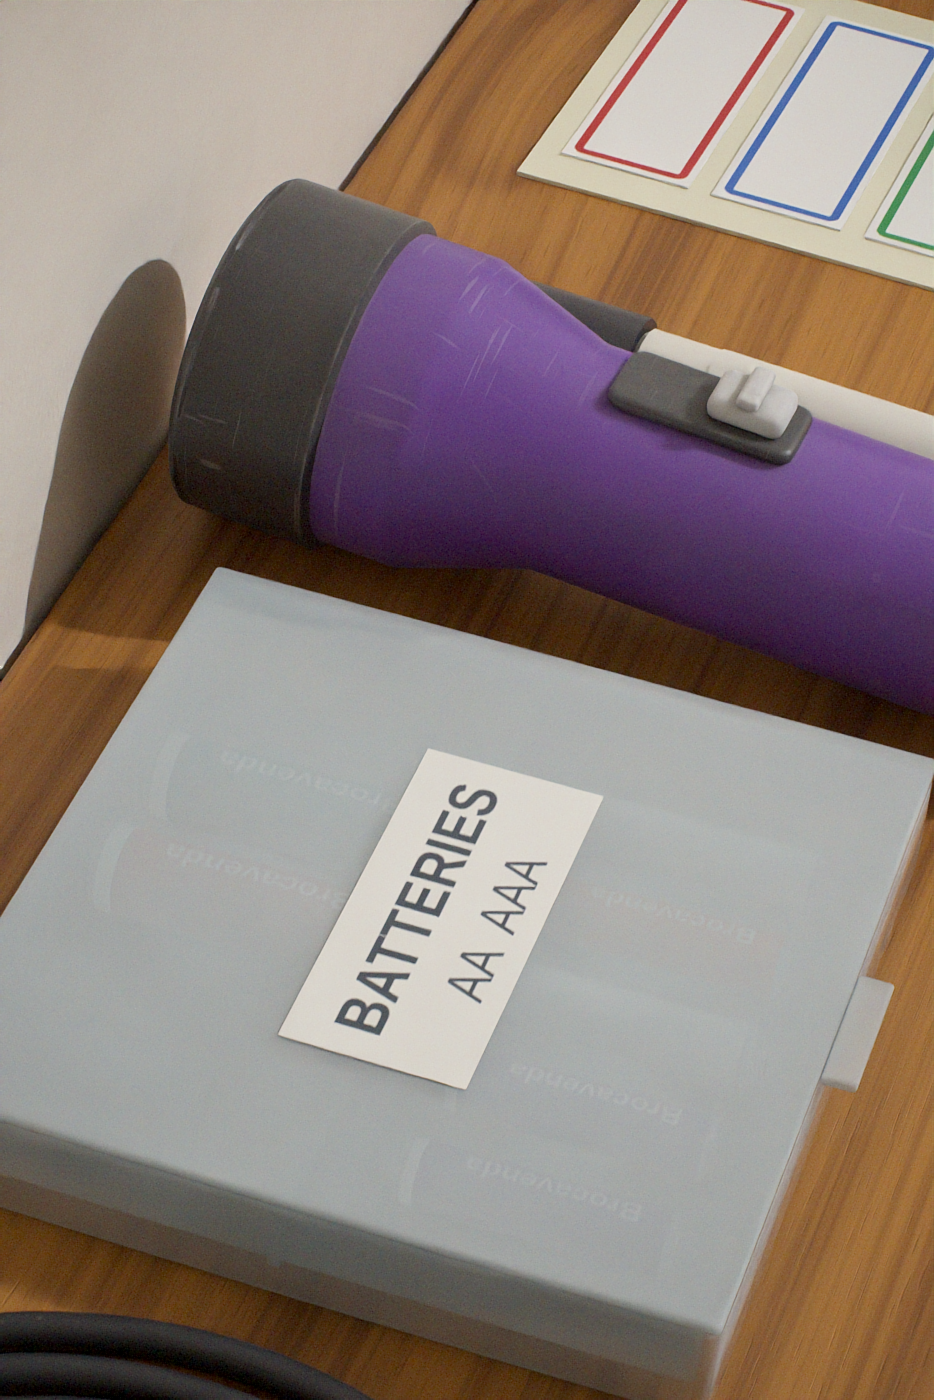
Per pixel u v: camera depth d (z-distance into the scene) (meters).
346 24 0.802
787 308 0.801
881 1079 0.642
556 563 0.702
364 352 0.691
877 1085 0.641
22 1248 0.603
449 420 0.689
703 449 0.688
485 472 0.692
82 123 0.671
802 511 0.684
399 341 0.690
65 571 0.728
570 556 0.699
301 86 0.784
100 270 0.701
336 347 0.689
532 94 0.854
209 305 0.694
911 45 0.877
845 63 0.870
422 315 0.692
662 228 0.819
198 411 0.698
